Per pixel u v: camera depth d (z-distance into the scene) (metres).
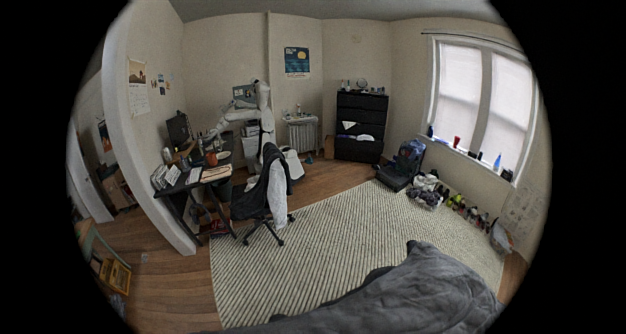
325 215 1.545
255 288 0.824
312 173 2.280
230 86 1.850
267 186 0.997
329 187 1.966
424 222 1.270
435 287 0.285
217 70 1.631
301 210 1.603
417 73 1.588
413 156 1.703
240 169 2.421
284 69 2.101
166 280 0.621
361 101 1.988
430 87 1.481
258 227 1.271
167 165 0.919
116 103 0.272
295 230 1.373
